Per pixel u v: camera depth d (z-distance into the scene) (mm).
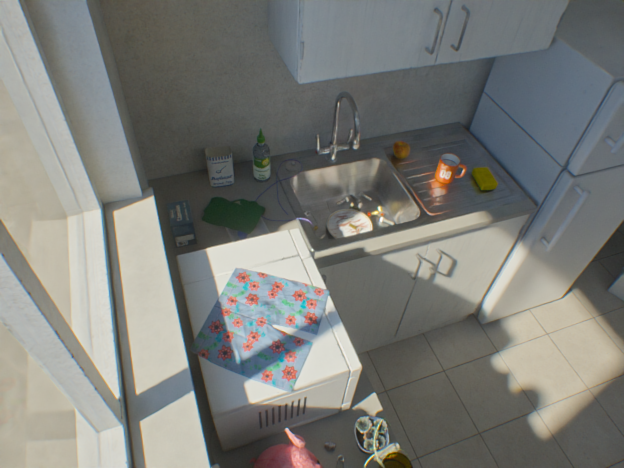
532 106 1822
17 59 875
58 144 1030
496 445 2133
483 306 2468
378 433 1212
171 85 1600
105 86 1017
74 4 881
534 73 1775
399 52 1429
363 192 2117
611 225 2145
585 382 2357
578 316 2617
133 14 1392
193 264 1256
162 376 944
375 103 1969
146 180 1765
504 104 1966
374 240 1706
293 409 1139
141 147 1737
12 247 513
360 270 1772
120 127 1101
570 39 1635
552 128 1754
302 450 1022
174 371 953
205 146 1834
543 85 1747
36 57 884
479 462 2080
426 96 2038
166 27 1453
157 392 922
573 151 1701
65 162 1068
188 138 1780
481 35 1487
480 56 1550
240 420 1074
